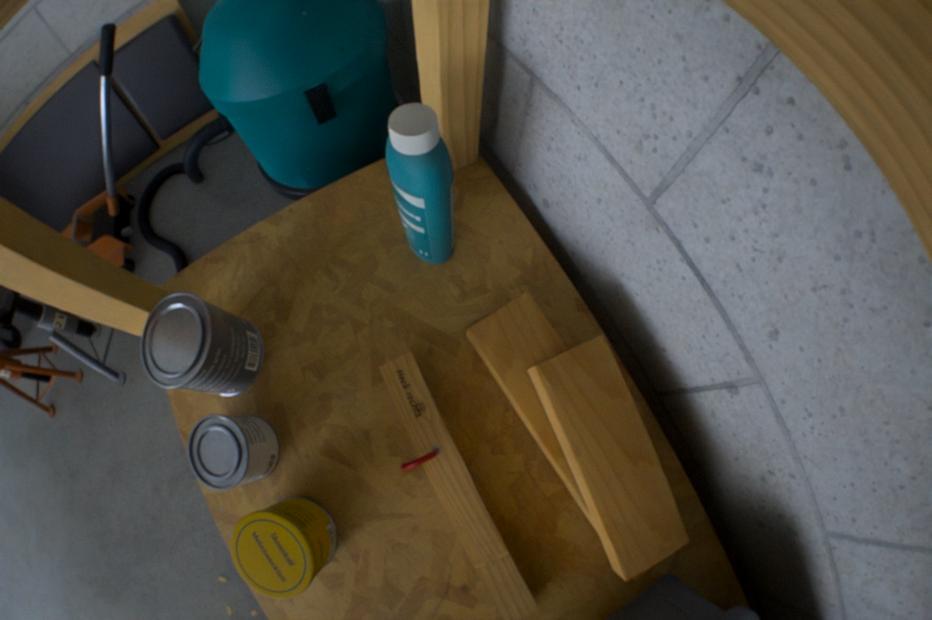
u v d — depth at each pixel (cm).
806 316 20.0
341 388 43.7
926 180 5.5
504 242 49.7
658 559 31.5
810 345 20.4
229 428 34.6
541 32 30.4
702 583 36.5
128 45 49.6
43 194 58.8
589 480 34.2
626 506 33.3
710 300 29.5
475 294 47.5
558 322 46.7
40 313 41.9
